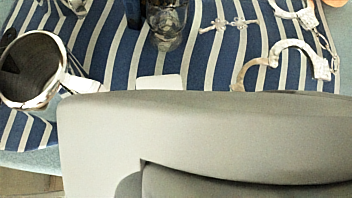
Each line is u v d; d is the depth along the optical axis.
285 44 0.294
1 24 0.297
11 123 0.258
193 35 0.301
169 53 0.292
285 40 0.296
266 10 0.320
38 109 0.177
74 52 0.287
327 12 0.332
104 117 0.051
